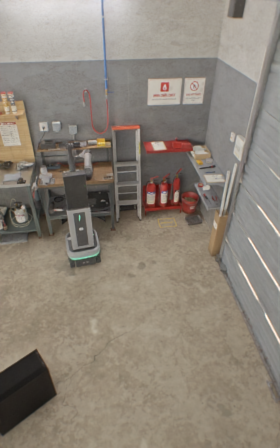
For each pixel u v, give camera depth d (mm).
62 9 3144
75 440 2389
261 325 2911
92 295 3470
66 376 2770
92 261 3757
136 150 4109
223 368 2836
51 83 3555
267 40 2575
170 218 4555
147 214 4627
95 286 3570
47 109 3727
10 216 4313
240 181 3186
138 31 3356
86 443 2375
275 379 2711
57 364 2854
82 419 2502
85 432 2432
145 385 2715
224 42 3400
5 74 3432
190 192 4665
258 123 2753
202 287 3569
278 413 2547
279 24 2340
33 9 3111
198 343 3028
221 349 2980
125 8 3212
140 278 3668
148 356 2923
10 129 3769
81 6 3150
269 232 2691
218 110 3723
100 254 3972
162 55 3536
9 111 3563
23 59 3367
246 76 2975
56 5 3117
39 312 3289
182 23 3366
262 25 2632
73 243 3587
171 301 3415
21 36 3236
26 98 3616
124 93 3738
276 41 2411
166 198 4548
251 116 2758
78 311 3305
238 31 3062
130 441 2387
